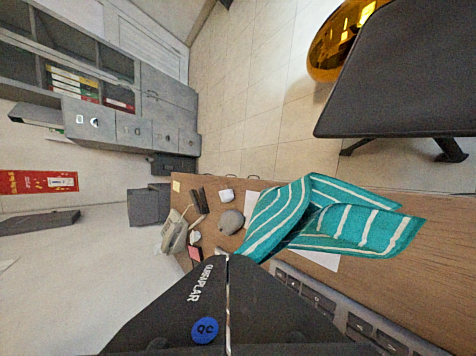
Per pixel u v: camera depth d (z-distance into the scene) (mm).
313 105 792
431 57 259
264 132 1066
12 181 1194
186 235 541
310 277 187
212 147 1672
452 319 108
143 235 926
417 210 119
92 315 414
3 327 373
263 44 1045
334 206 156
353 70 344
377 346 129
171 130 1551
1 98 1099
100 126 1134
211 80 1637
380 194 136
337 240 164
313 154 801
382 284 137
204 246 439
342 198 159
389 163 576
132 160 1803
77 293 483
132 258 685
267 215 156
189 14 1637
